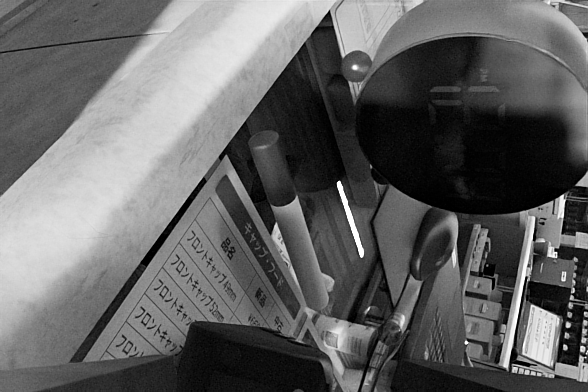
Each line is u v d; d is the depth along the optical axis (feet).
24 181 0.591
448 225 1.747
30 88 0.956
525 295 9.022
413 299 1.815
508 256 10.436
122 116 0.636
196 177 0.695
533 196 1.086
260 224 0.916
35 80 0.981
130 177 0.600
